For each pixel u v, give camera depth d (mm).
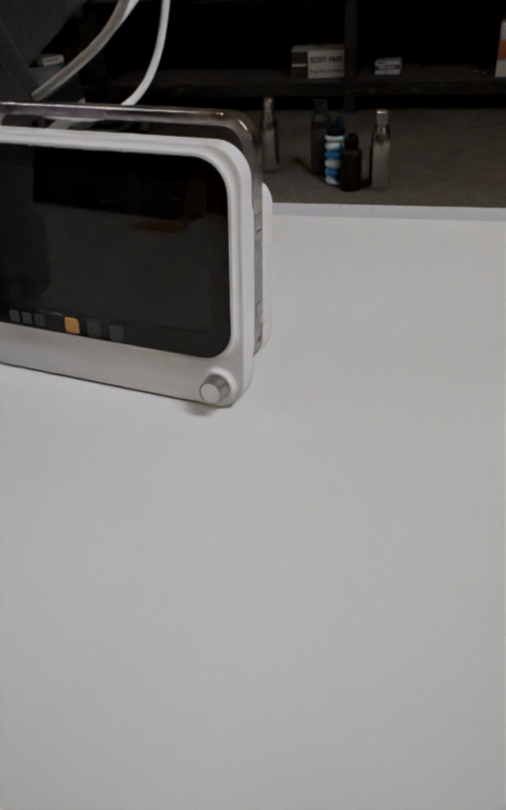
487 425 349
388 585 278
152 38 3948
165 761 229
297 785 221
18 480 341
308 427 357
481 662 249
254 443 350
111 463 346
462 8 3615
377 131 2367
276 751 230
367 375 389
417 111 3178
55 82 479
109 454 351
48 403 388
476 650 253
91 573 293
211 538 303
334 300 456
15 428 373
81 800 222
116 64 3742
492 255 490
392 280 471
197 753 231
